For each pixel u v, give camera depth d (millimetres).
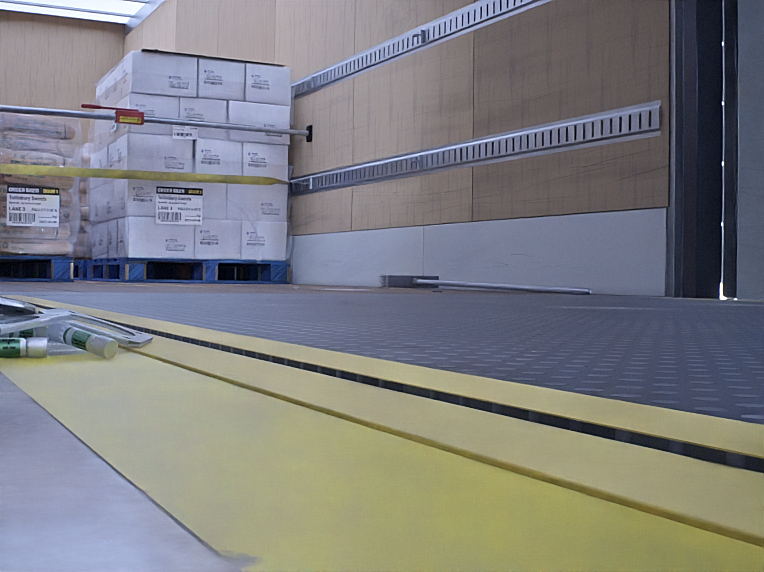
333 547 192
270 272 5912
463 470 272
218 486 246
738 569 178
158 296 2091
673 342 774
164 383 476
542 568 179
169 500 229
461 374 491
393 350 653
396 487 249
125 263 5495
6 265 7354
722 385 455
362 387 454
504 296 2695
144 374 516
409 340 758
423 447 308
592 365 557
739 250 3048
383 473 266
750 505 220
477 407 394
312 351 627
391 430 333
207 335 773
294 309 1415
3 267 7344
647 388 441
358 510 223
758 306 1968
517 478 262
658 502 224
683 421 334
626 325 1058
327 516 217
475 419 355
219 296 2179
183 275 6222
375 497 237
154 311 1258
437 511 223
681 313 1476
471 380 463
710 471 260
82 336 616
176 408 388
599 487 240
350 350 647
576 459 278
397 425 339
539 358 602
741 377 494
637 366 553
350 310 1408
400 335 822
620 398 402
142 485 245
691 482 246
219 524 208
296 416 372
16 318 647
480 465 279
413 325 996
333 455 292
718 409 369
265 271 5988
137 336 702
